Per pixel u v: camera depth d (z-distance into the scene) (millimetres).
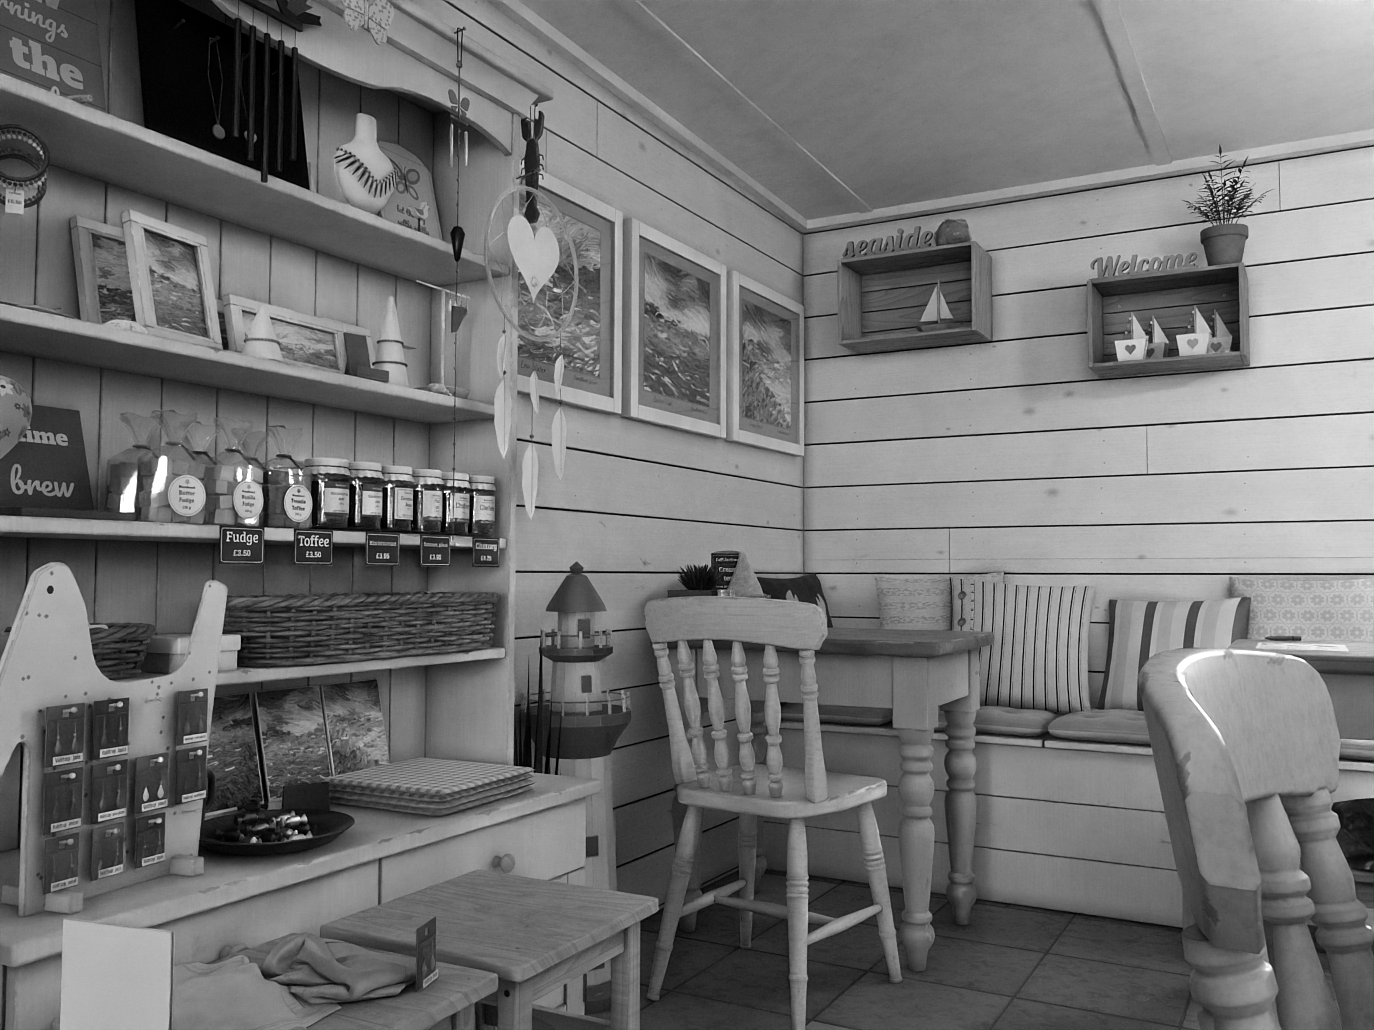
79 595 1332
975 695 2991
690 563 3292
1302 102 3032
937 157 3444
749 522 3635
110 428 1706
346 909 1596
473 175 2289
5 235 1575
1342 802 1901
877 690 2678
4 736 1244
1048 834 3115
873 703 2681
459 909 1567
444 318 2162
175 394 1804
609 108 2977
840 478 3953
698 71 2899
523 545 2608
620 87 2958
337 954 1333
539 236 2235
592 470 2861
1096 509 3535
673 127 3198
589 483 2848
